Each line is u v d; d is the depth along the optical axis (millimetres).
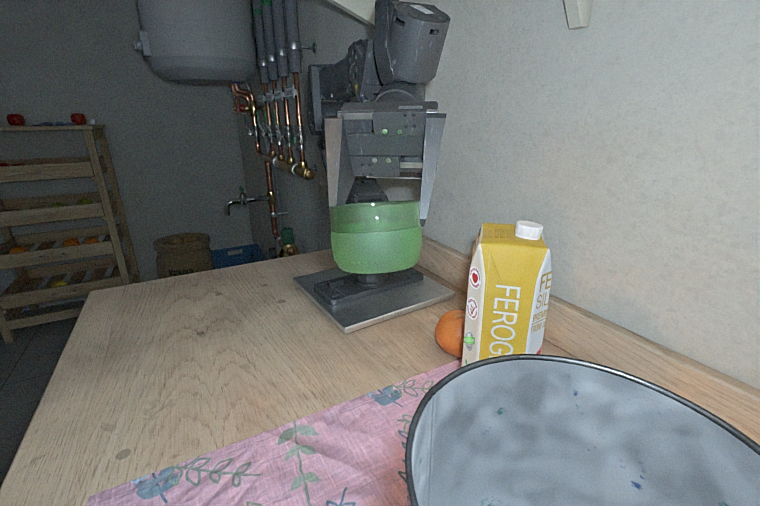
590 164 435
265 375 446
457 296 635
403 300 600
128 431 368
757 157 309
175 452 344
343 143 374
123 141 2388
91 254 2097
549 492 165
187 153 2574
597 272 450
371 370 453
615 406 140
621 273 424
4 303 1979
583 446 152
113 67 2260
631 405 136
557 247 493
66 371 457
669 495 132
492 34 530
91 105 2263
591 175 436
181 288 676
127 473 325
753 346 332
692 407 121
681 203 362
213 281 703
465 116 605
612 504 151
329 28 1014
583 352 461
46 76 2134
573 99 440
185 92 2467
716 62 322
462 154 627
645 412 133
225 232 2843
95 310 601
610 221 426
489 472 164
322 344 505
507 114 530
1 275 2296
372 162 399
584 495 158
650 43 363
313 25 1111
